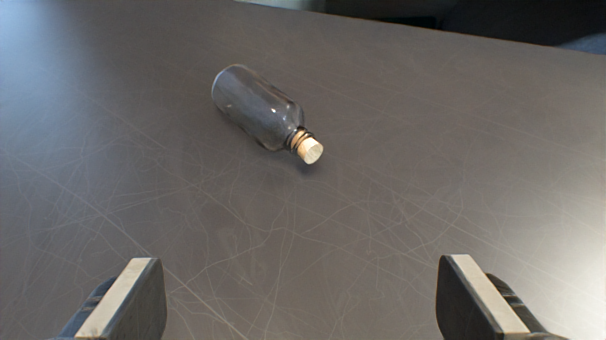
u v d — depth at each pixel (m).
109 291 0.107
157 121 0.360
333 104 0.374
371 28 0.469
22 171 0.320
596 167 0.318
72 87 0.396
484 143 0.338
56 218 0.289
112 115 0.366
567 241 0.273
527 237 0.275
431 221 0.285
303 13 0.495
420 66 0.415
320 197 0.300
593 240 0.273
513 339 0.091
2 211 0.294
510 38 0.645
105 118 0.363
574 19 0.587
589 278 0.254
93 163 0.326
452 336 0.117
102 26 0.477
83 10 0.505
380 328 0.234
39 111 0.371
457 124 0.354
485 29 0.724
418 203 0.296
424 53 0.432
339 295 0.248
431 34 0.458
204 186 0.308
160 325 0.125
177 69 0.415
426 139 0.342
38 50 0.442
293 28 0.470
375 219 0.286
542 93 0.383
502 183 0.308
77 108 0.373
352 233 0.279
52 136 0.348
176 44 0.448
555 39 0.575
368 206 0.294
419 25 0.929
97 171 0.320
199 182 0.311
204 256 0.267
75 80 0.403
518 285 0.252
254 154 0.331
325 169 0.319
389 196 0.300
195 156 0.330
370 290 0.250
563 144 0.336
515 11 0.694
